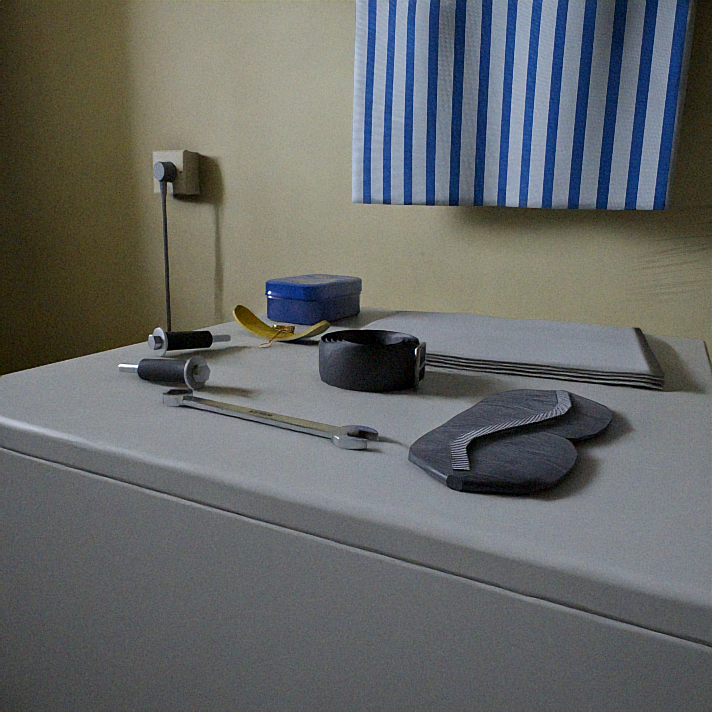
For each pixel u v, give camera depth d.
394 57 0.905
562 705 0.274
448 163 0.909
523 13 0.825
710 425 0.438
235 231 1.192
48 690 0.449
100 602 0.403
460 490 0.323
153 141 1.238
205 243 1.229
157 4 1.174
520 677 0.281
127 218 1.305
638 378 0.528
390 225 1.052
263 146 1.131
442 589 0.290
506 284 0.985
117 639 0.403
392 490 0.323
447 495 0.319
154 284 1.307
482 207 0.979
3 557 0.442
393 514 0.299
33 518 0.418
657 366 0.547
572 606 0.264
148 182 1.263
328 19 1.032
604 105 0.803
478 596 0.282
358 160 0.973
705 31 0.811
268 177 1.138
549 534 0.283
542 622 0.271
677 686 0.251
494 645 0.283
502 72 0.860
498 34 0.850
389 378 0.495
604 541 0.278
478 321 0.756
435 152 0.910
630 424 0.435
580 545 0.274
